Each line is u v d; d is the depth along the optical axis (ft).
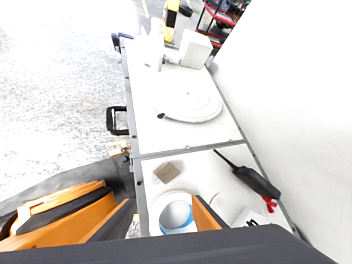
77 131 2.530
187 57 1.352
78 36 3.869
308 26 0.772
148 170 0.766
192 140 0.998
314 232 0.911
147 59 1.048
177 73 1.206
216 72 1.713
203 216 0.193
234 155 1.077
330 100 0.732
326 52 0.717
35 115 2.408
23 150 2.093
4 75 2.565
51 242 0.445
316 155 0.832
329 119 0.748
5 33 3.041
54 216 0.543
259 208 0.908
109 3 5.569
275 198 0.798
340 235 0.781
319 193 0.848
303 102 0.854
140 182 0.732
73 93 2.898
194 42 1.179
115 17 5.170
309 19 0.763
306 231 0.960
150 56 1.013
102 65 3.632
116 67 3.790
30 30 3.345
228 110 1.373
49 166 2.110
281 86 0.969
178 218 0.696
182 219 0.701
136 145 0.815
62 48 3.425
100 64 3.624
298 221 1.004
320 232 0.877
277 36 0.941
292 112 0.926
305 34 0.791
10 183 1.858
